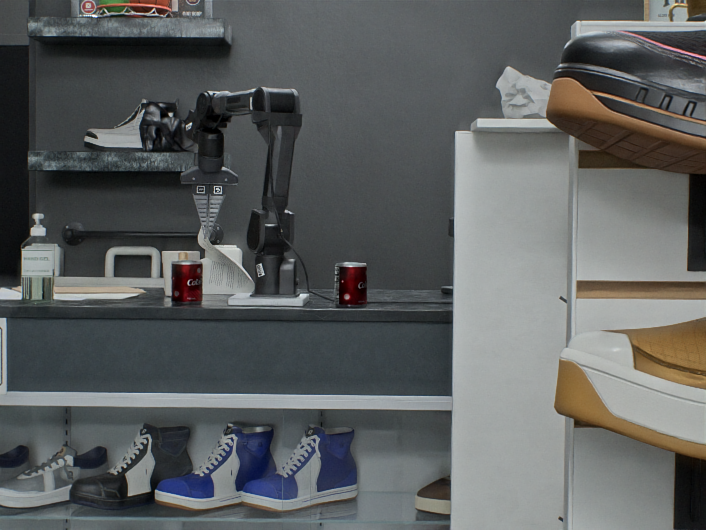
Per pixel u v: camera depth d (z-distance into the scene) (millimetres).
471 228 2035
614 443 803
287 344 2776
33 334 2784
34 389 2789
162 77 4452
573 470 804
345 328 2772
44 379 2788
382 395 2777
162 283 4392
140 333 2780
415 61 4436
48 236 4482
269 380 2780
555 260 2035
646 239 797
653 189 795
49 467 2982
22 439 3158
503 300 2039
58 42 4368
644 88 681
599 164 808
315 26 4436
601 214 797
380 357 2774
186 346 2780
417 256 4463
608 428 705
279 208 2855
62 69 4457
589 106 695
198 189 3140
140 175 4468
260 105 2825
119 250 4411
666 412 691
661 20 4378
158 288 3356
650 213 796
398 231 4461
